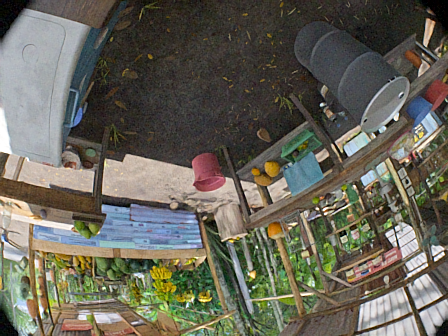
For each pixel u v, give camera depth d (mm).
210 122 1511
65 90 270
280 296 2788
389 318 610
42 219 646
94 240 1737
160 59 879
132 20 579
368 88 576
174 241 2679
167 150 1662
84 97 604
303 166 1204
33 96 214
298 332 1180
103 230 1896
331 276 2135
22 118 230
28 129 270
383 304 833
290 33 881
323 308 1902
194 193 2644
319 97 1520
